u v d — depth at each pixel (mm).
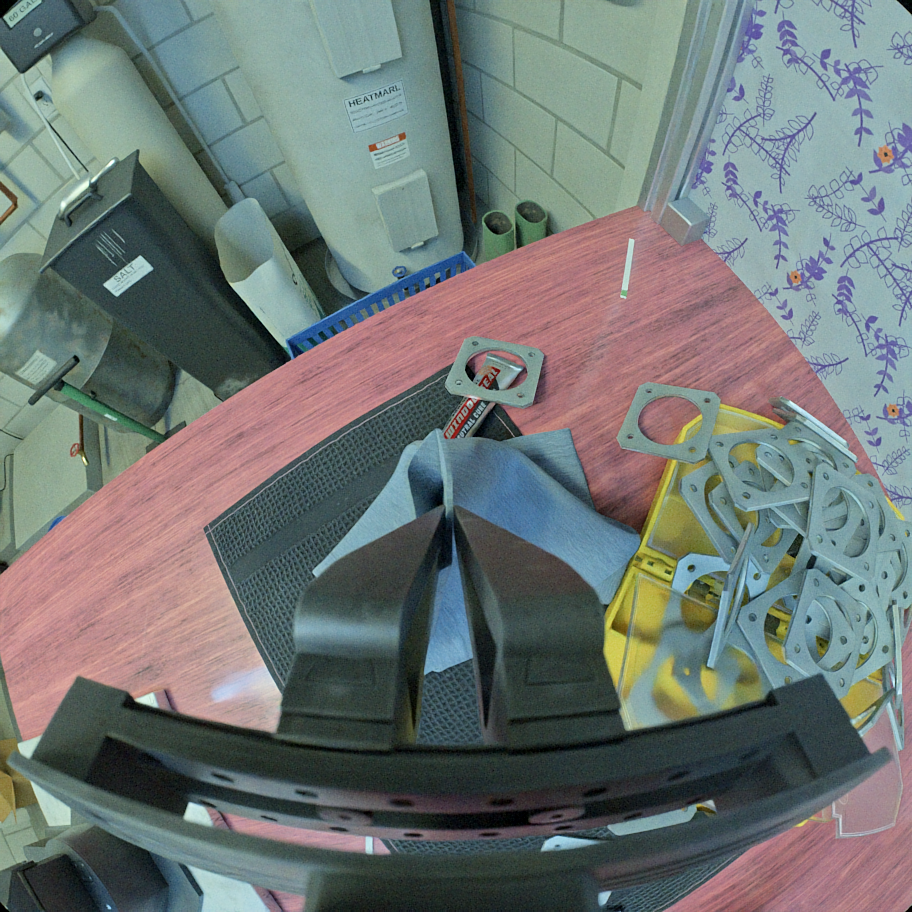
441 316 394
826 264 263
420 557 93
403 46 630
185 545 353
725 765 52
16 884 97
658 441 336
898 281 200
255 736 56
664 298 377
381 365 385
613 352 365
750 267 355
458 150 1390
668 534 309
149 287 790
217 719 301
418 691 94
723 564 252
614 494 328
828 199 224
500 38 765
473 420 334
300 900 239
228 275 936
